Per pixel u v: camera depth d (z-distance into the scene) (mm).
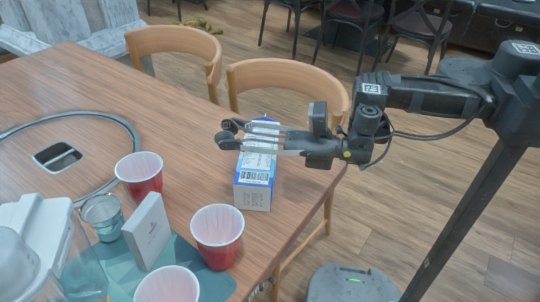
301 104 2427
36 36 1466
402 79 643
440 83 637
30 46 1492
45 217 450
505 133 594
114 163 852
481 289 1428
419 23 2435
